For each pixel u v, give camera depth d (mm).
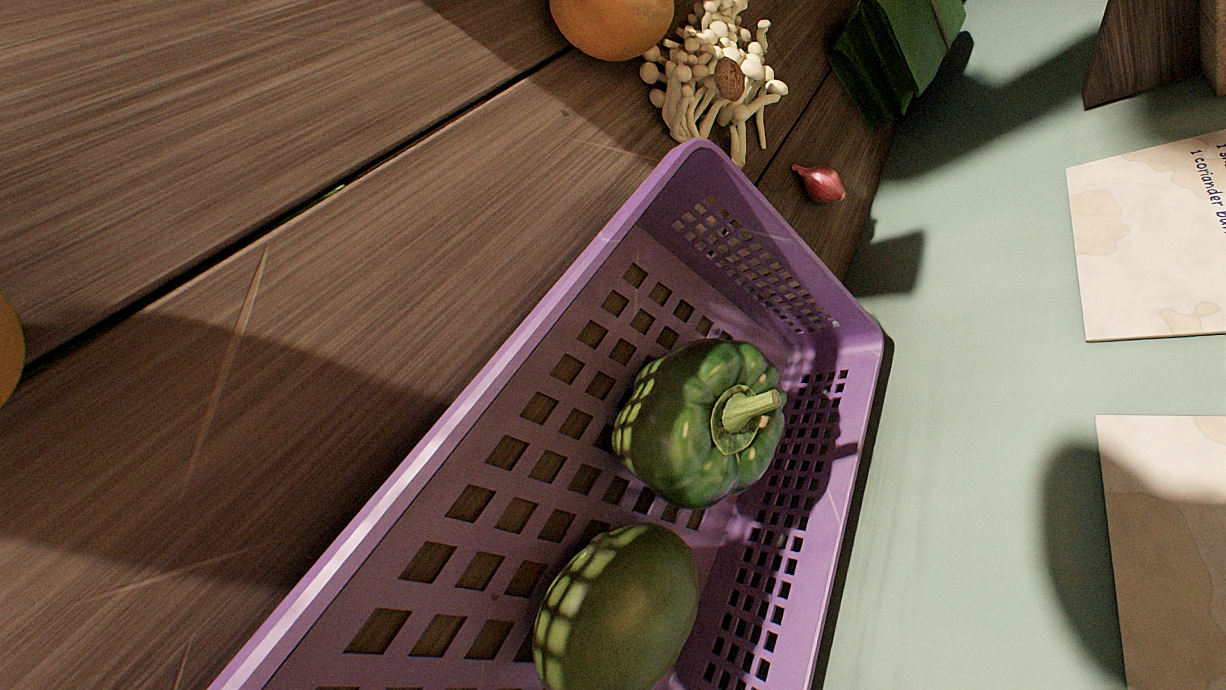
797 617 240
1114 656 190
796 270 296
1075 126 465
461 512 181
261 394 145
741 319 325
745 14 399
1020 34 702
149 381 129
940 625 226
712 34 298
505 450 197
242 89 153
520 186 220
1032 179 438
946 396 316
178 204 138
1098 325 293
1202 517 204
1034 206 410
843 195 429
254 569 138
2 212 116
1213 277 279
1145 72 431
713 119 311
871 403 317
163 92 139
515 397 201
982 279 377
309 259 159
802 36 476
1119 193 365
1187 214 320
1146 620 189
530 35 237
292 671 139
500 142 216
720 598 256
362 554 108
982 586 229
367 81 180
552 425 211
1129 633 189
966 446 284
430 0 202
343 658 148
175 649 125
